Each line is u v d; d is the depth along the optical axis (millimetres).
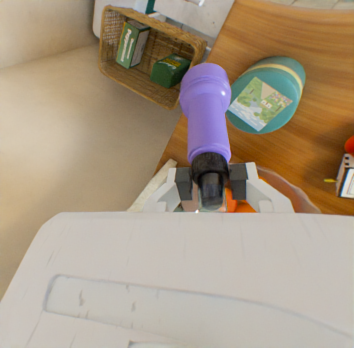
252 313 77
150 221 115
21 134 724
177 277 90
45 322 92
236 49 358
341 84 322
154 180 496
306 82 334
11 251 495
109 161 733
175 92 851
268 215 99
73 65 1089
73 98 915
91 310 93
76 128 802
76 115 849
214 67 201
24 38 949
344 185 343
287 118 295
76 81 1002
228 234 97
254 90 298
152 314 85
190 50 758
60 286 105
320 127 353
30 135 730
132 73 890
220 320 78
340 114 336
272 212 107
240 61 363
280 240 89
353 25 299
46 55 1082
